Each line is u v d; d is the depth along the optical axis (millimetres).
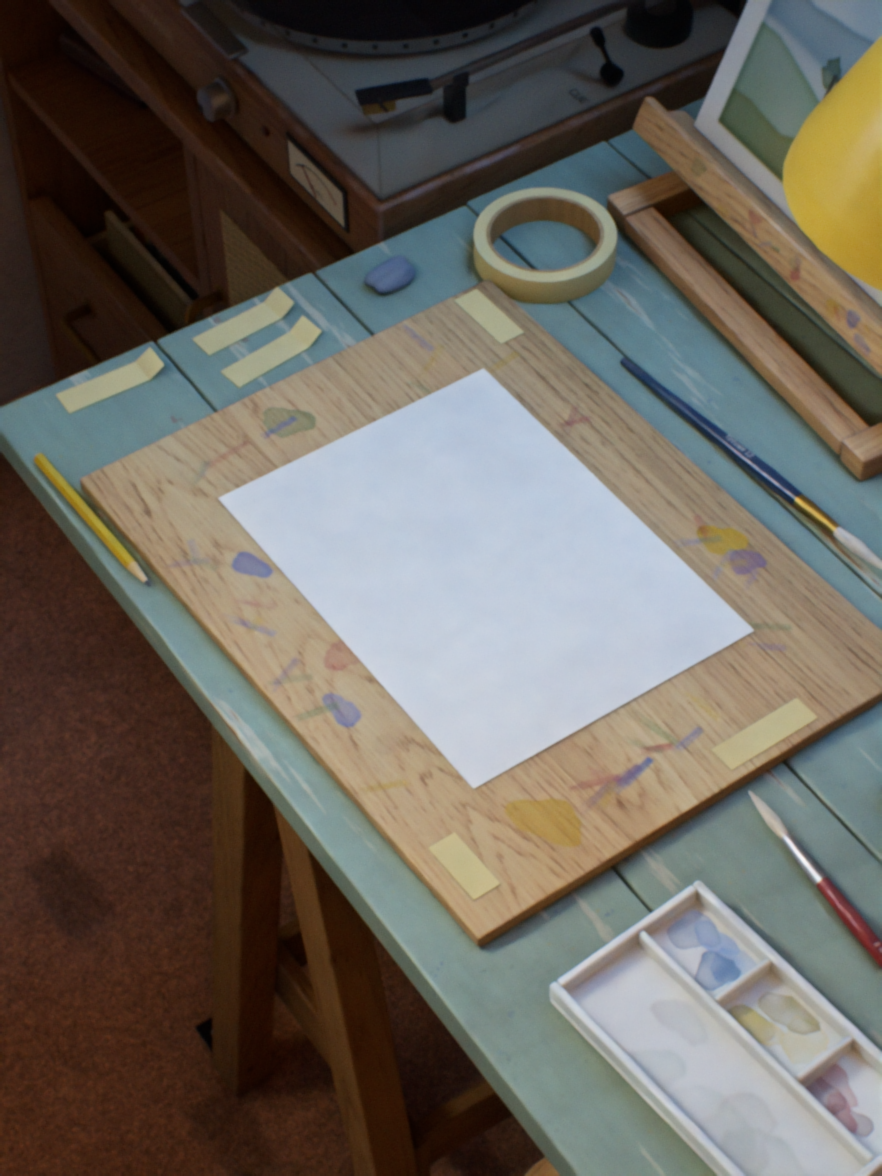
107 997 2166
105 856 2267
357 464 1480
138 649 2435
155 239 2100
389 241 1634
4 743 2358
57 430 1519
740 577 1415
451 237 1635
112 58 1957
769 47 1549
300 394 1524
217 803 1706
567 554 1428
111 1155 2063
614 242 1598
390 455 1485
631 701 1355
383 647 1383
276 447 1493
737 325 1548
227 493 1468
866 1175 1154
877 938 1251
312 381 1531
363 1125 1750
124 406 1533
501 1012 1235
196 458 1488
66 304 2402
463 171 1721
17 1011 2158
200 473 1479
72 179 2375
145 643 2440
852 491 1472
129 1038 2138
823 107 1053
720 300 1564
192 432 1503
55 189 2371
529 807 1308
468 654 1378
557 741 1336
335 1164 2053
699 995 1222
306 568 1424
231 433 1502
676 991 1234
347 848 1304
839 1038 1214
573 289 1584
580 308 1586
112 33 1967
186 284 2373
